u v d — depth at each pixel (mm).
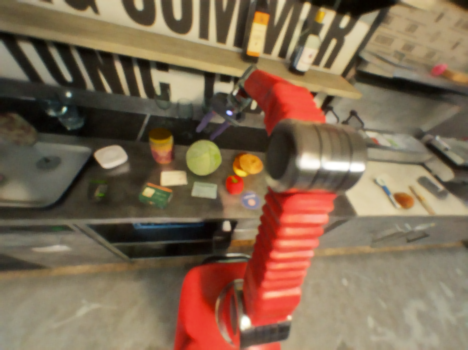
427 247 1949
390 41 837
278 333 353
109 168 703
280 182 213
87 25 604
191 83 896
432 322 1435
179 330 490
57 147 703
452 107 1135
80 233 728
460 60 948
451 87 775
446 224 1224
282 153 208
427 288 1622
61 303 1039
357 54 863
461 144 1278
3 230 634
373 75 964
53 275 1114
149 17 680
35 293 1043
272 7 695
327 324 1265
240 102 545
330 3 703
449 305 1562
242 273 612
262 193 794
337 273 1527
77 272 1150
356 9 727
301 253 262
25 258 904
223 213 685
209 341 483
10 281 1052
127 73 828
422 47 874
